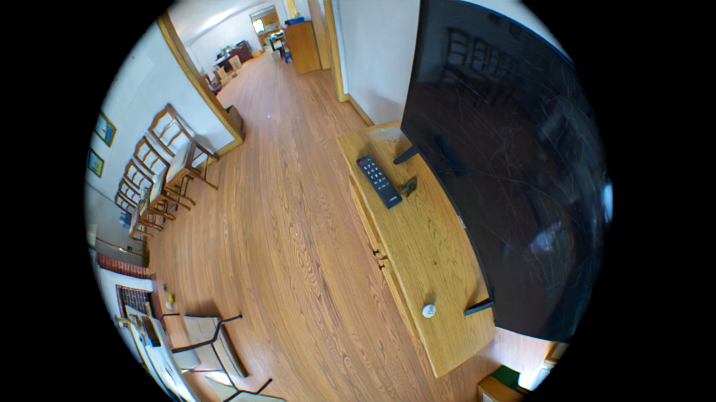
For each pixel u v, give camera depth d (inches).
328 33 30.87
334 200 41.99
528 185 5.21
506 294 7.56
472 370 16.66
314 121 55.66
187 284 34.05
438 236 15.15
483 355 18.28
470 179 10.69
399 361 23.87
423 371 21.11
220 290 33.75
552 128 2.32
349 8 19.62
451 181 13.36
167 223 46.10
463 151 10.36
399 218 16.39
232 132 49.68
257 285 34.45
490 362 15.68
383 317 29.59
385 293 31.89
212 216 44.10
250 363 23.82
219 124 43.64
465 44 4.58
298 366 24.66
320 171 46.01
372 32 21.01
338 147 49.01
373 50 25.40
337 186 43.53
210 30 68.02
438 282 13.28
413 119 15.24
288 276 35.17
